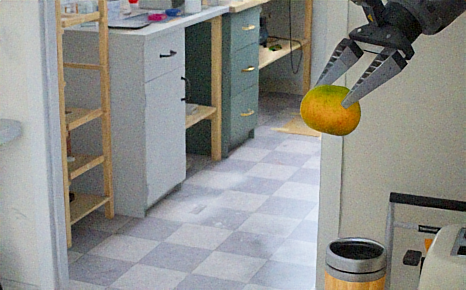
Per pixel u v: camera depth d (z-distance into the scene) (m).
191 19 4.387
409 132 2.596
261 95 6.594
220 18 4.844
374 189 2.685
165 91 4.227
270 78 6.706
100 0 3.900
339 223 2.753
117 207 4.251
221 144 5.108
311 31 6.411
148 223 4.150
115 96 4.088
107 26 3.952
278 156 5.162
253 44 5.252
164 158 4.304
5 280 3.327
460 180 2.577
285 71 6.646
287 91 6.668
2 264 3.319
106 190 4.160
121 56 4.019
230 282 3.552
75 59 4.114
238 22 4.981
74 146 4.248
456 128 2.540
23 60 3.031
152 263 3.719
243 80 5.163
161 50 4.134
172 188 4.580
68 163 4.008
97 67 3.977
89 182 4.272
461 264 1.086
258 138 5.513
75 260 3.736
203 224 4.145
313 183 4.712
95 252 3.820
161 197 4.465
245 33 5.105
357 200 2.715
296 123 5.839
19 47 3.023
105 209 4.192
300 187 4.650
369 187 2.689
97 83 4.105
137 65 4.001
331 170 2.705
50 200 3.162
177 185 4.586
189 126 4.644
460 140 2.545
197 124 5.130
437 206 2.481
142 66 3.995
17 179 3.180
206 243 3.930
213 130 5.019
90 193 4.287
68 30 4.082
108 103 4.046
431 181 2.611
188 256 3.793
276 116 6.021
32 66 3.007
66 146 4.084
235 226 4.125
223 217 4.233
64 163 3.744
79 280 3.549
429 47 2.506
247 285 3.527
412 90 2.558
